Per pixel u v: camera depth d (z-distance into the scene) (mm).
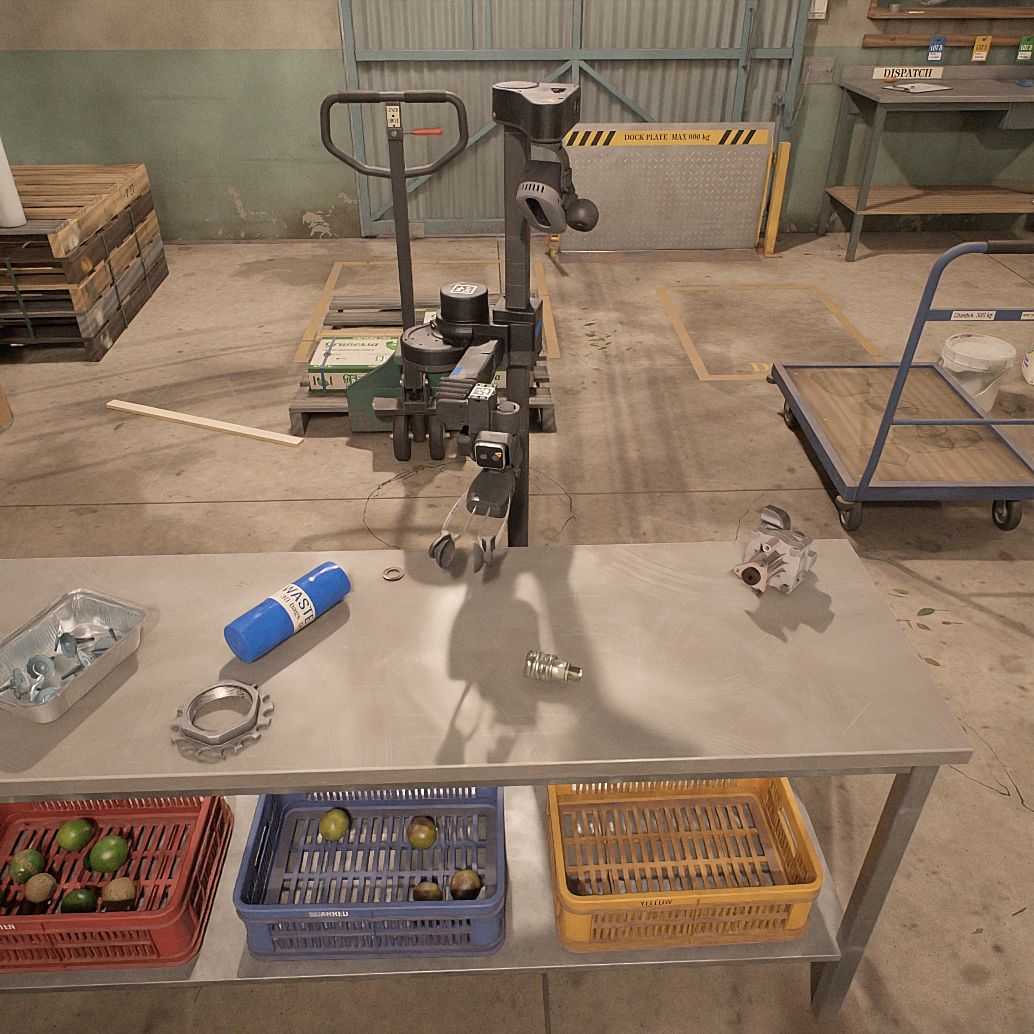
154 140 5047
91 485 3006
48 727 1130
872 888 1300
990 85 4815
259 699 1155
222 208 5277
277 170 5167
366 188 5151
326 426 3362
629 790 1632
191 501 2922
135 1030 1519
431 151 5094
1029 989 1577
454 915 1334
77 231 3712
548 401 3280
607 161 4820
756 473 3071
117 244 4114
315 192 5246
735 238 5110
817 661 1231
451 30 4749
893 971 1605
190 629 1288
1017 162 5313
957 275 4821
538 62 4869
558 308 4405
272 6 4696
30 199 3913
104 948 1355
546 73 4893
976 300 4497
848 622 1301
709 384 3670
